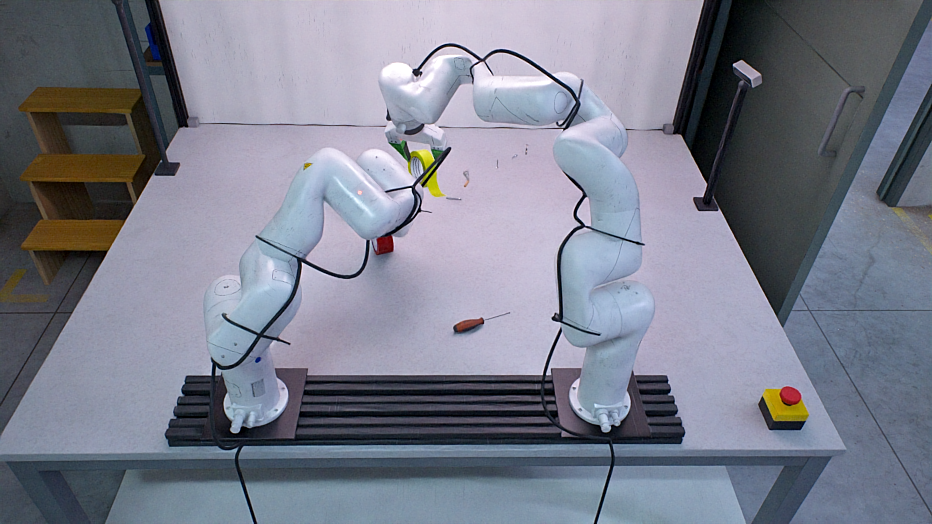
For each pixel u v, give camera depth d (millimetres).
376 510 1844
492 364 1561
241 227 1914
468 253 1859
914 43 1709
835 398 2489
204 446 1373
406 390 1451
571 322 1201
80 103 2695
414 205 1234
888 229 3277
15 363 2497
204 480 1898
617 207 1158
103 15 2683
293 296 1111
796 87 2199
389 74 1370
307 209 1123
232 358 1150
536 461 1435
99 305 1667
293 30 2146
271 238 1142
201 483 1890
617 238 1176
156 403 1452
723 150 1933
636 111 2358
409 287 1749
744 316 1706
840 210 3385
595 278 1168
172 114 2962
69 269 2887
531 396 1444
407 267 1807
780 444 1422
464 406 1419
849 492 2201
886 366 2615
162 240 1861
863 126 1860
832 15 2016
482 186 2105
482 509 1856
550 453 1401
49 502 1482
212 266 1787
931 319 2818
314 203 1132
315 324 1640
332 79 2254
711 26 2792
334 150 1172
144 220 1925
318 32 2151
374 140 2292
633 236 1181
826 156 1990
